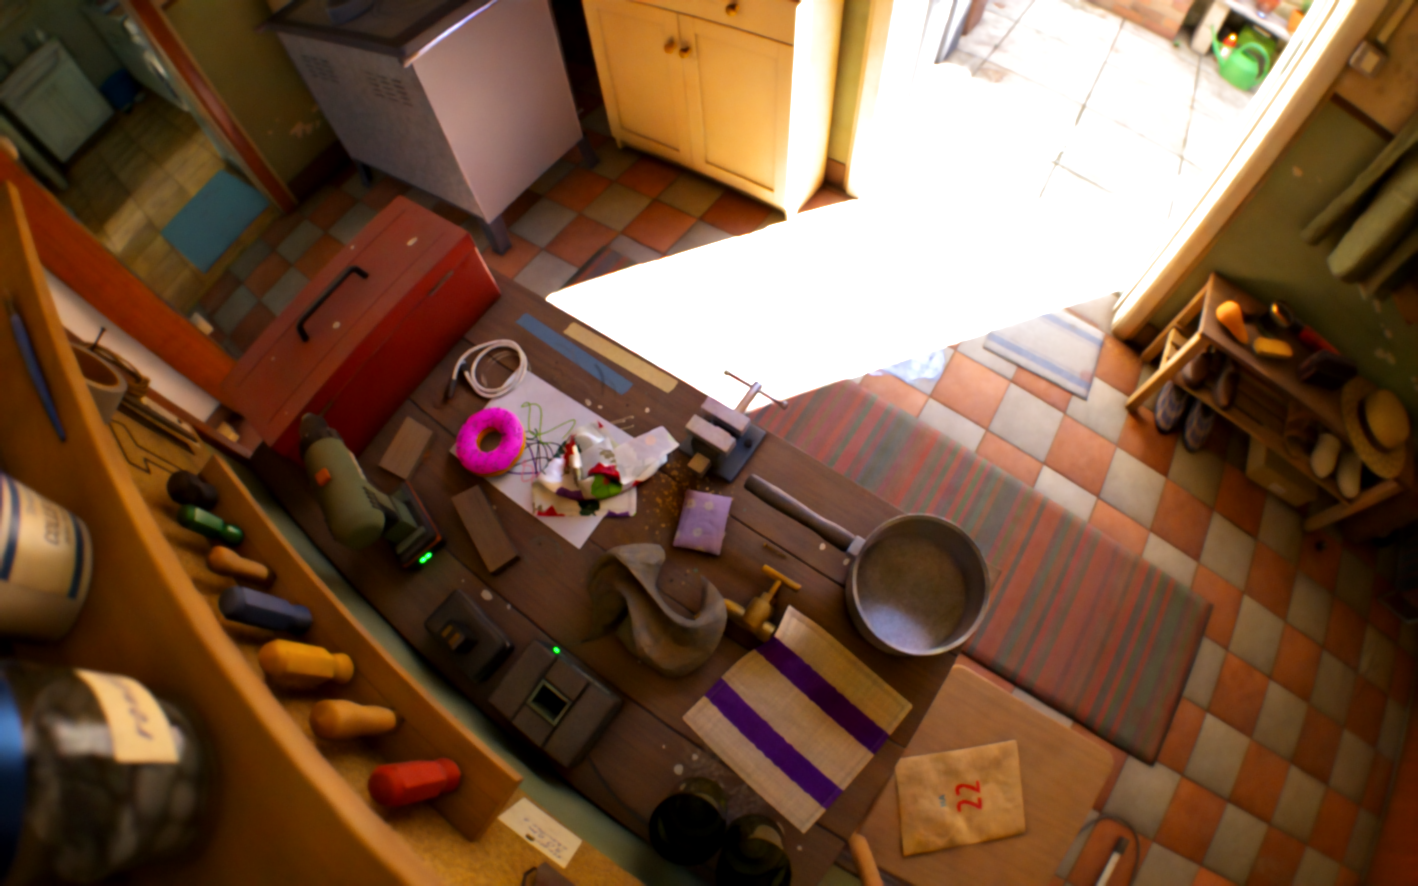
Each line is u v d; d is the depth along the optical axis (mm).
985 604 668
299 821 143
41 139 2422
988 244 2008
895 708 696
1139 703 1372
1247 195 1196
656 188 2147
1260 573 1498
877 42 1527
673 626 698
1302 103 919
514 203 2146
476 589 768
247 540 457
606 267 1986
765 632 711
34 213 867
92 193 2555
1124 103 2425
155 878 128
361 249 819
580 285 1958
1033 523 1593
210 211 2291
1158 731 1335
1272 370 1280
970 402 1758
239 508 470
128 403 505
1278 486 1564
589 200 2133
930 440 1703
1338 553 1501
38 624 146
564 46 2617
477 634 698
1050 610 1492
